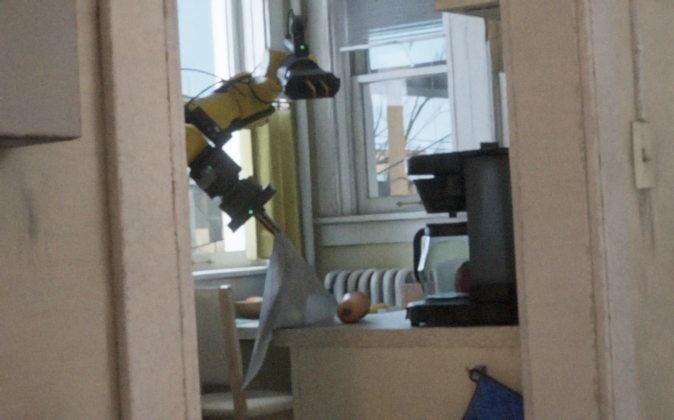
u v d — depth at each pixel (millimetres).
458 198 2716
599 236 2374
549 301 2422
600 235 2374
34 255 1444
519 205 2459
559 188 2406
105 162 1528
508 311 2597
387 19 6442
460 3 2614
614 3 2507
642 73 2553
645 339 2534
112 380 1519
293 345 2857
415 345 2690
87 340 1494
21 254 1430
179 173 1583
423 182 2730
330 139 6582
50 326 1455
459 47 6175
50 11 1342
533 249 2438
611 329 2381
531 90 2432
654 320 2567
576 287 2392
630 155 2523
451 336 2643
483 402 2563
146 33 1558
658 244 2596
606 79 2420
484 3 2586
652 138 2599
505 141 6085
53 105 1340
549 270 2421
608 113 2419
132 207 1528
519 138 2448
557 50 2401
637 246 2527
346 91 6631
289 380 6496
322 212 6623
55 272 1465
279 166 6296
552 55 2407
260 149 6254
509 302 2602
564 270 2404
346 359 2783
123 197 1518
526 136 2440
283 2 6602
